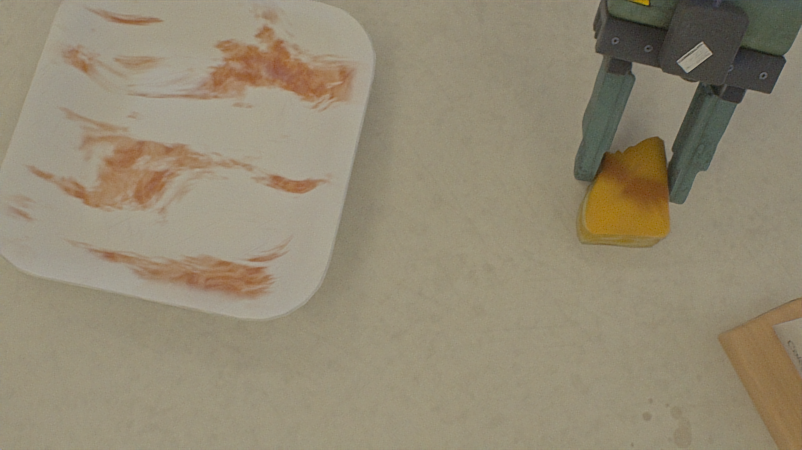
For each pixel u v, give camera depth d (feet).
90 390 1.521
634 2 1.312
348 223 1.605
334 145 1.526
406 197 1.619
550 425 1.505
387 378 1.527
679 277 1.578
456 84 1.683
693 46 1.266
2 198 1.478
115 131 1.628
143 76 1.659
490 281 1.575
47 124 1.538
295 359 1.536
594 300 1.566
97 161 1.608
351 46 1.565
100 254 1.501
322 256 1.449
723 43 1.255
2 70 1.689
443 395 1.519
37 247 1.471
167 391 1.520
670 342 1.545
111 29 1.628
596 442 1.497
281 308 1.424
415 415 1.509
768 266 1.584
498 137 1.652
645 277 1.578
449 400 1.517
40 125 1.528
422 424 1.505
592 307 1.562
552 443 1.497
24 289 1.570
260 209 1.586
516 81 1.685
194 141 1.622
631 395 1.519
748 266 1.584
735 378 1.528
